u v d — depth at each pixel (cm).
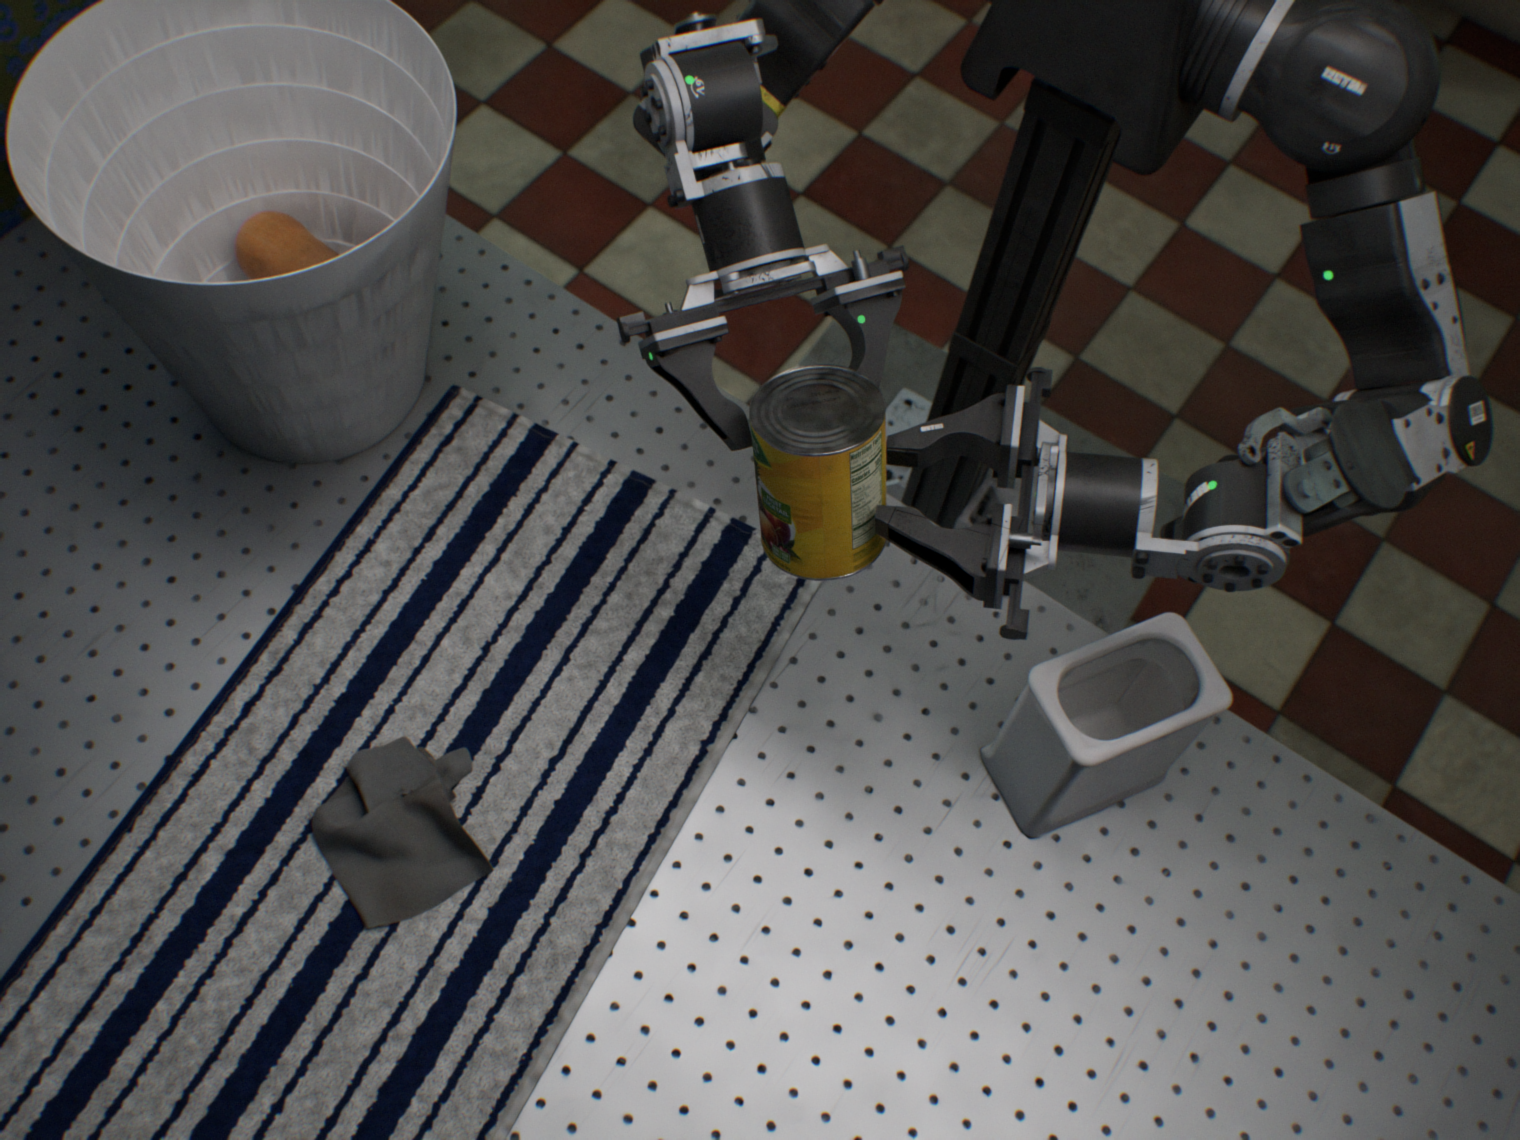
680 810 106.4
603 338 125.8
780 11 102.1
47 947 99.0
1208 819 109.3
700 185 85.5
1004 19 98.4
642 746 108.5
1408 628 211.9
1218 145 253.6
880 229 239.9
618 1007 101.1
